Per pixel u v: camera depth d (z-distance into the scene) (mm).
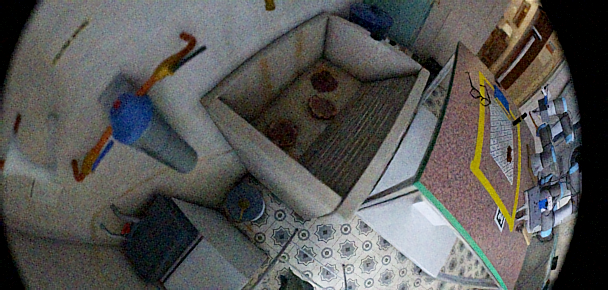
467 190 396
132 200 531
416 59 925
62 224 242
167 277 628
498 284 294
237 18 452
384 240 1180
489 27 663
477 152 434
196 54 327
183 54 328
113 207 416
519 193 365
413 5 704
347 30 714
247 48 580
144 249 531
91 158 250
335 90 900
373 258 1141
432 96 1594
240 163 1147
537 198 172
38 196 144
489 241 330
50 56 90
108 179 393
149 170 545
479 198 384
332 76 931
